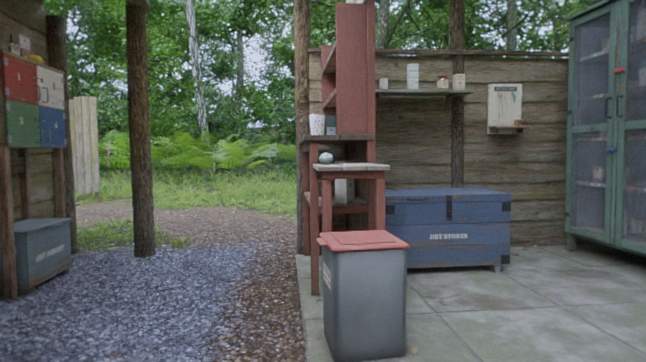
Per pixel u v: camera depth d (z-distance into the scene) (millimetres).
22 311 2127
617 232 2730
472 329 1840
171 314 2060
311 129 2301
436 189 3020
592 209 3247
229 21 17237
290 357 1612
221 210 5769
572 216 3200
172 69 10899
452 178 3343
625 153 2672
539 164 3430
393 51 3215
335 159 3248
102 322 1976
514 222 3437
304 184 3140
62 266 2707
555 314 1997
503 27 19868
